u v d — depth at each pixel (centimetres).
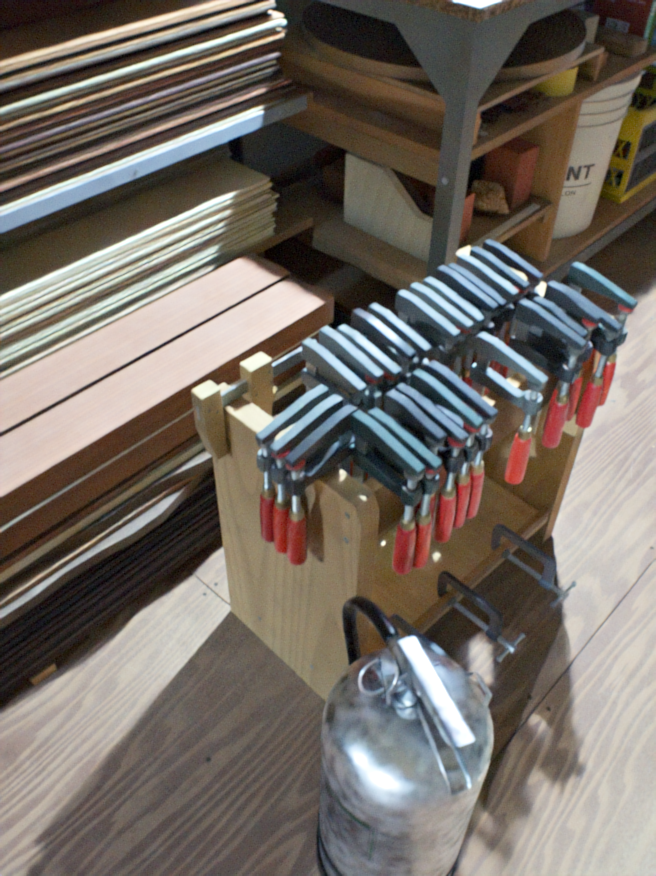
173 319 136.0
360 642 110.7
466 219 164.5
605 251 224.7
